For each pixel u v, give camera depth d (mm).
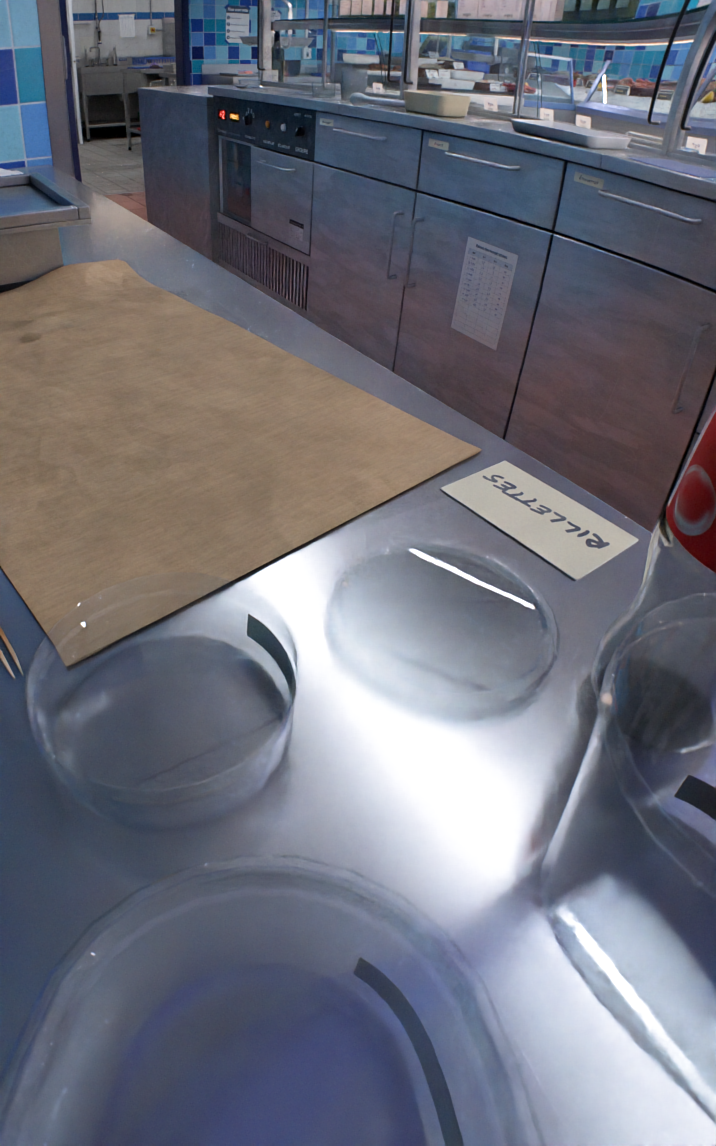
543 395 1743
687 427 1403
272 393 460
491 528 339
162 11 8361
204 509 346
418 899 188
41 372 480
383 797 217
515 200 1647
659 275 1362
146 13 8280
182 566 308
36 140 1273
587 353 1588
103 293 627
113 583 298
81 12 7892
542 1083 153
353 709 246
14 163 1275
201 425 420
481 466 389
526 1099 151
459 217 1831
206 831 206
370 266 2241
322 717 243
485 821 210
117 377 476
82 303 603
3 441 399
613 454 1599
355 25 2782
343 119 2148
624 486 1595
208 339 536
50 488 359
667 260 1334
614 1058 158
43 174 1179
